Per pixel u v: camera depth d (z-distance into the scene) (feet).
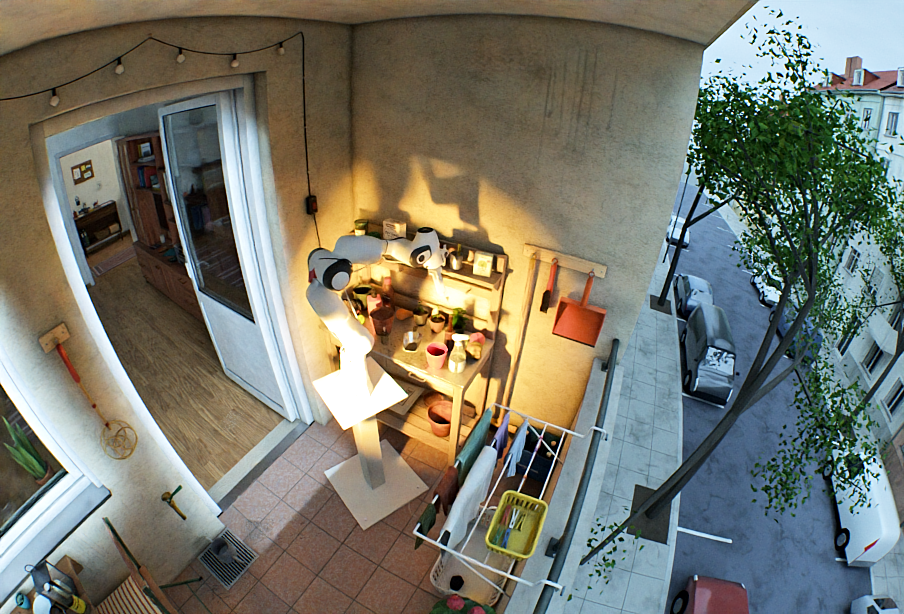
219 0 2.463
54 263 2.324
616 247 5.084
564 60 4.122
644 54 3.601
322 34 4.649
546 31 4.006
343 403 5.180
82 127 9.500
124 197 12.614
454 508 3.451
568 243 5.418
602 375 5.729
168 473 4.286
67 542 2.420
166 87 3.125
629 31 3.527
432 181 5.968
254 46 3.739
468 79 4.838
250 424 7.882
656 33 3.376
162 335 10.186
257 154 4.889
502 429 4.390
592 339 5.701
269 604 4.537
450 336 6.243
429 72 5.023
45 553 1.970
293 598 4.740
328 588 5.032
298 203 5.658
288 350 6.898
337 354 7.954
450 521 3.322
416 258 4.866
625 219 4.826
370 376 5.747
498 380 7.426
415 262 4.899
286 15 3.788
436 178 5.907
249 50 3.704
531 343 6.617
